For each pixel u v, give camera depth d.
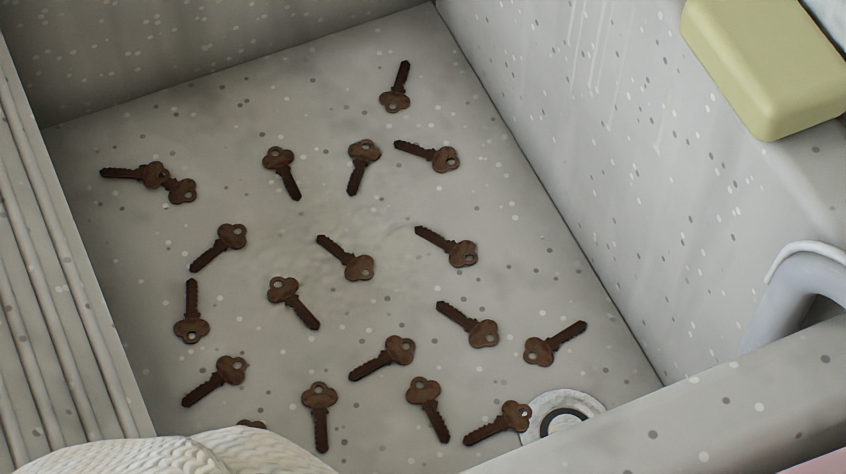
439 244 1.041
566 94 0.962
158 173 1.071
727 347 0.861
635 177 0.900
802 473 0.438
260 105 1.111
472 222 1.055
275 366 0.989
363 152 1.085
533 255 1.040
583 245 1.039
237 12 1.084
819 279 0.666
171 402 0.974
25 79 1.045
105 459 0.386
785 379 0.654
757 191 0.751
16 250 0.818
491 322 1.007
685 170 0.826
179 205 1.060
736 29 0.726
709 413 0.645
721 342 0.866
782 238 0.743
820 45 0.721
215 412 0.970
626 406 0.649
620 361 0.994
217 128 1.099
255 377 0.985
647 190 0.890
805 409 0.647
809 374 0.656
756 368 0.657
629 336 1.005
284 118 1.105
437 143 1.094
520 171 1.080
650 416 0.644
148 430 0.784
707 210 0.818
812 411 0.647
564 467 0.630
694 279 0.871
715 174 0.791
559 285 1.027
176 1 1.045
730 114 0.749
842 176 0.716
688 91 0.785
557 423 0.965
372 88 1.122
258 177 1.075
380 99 1.113
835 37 0.729
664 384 0.984
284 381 0.983
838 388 0.652
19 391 0.753
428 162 1.084
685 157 0.820
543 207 1.063
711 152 0.786
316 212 1.058
